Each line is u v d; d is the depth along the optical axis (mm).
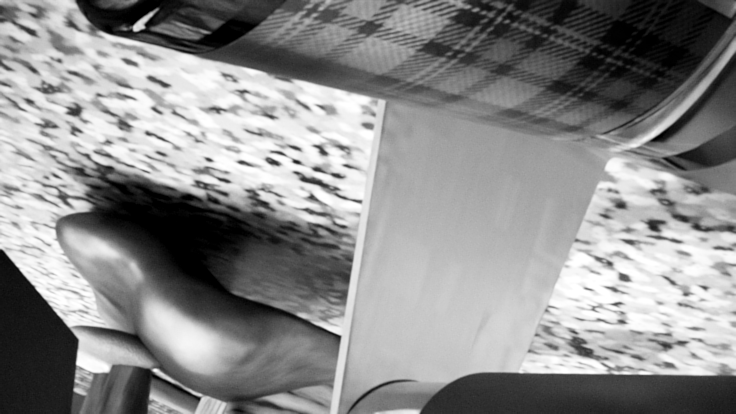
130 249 308
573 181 207
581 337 334
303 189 282
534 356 369
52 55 247
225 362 308
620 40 100
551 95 105
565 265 281
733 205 222
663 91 107
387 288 188
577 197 207
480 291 197
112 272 314
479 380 167
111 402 330
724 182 209
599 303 301
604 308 303
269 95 235
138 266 309
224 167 283
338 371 185
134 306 319
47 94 270
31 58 252
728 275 257
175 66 234
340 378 185
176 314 298
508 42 97
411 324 190
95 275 323
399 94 105
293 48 95
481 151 196
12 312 92
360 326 185
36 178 338
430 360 192
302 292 375
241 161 276
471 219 196
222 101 244
